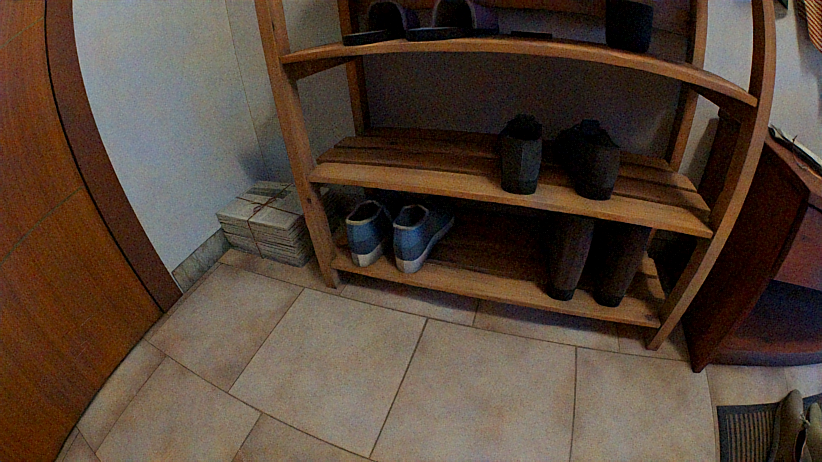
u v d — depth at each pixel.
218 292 0.819
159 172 0.697
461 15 0.550
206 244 0.880
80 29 0.366
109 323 0.584
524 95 0.672
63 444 0.392
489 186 0.527
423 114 0.786
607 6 0.415
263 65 0.836
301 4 0.690
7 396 0.245
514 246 0.755
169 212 0.749
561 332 0.647
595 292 0.603
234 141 0.925
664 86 0.530
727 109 0.340
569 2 0.494
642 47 0.412
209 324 0.728
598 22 0.514
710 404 0.436
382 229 0.743
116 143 0.563
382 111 0.817
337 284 0.807
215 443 0.489
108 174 0.551
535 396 0.542
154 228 0.710
